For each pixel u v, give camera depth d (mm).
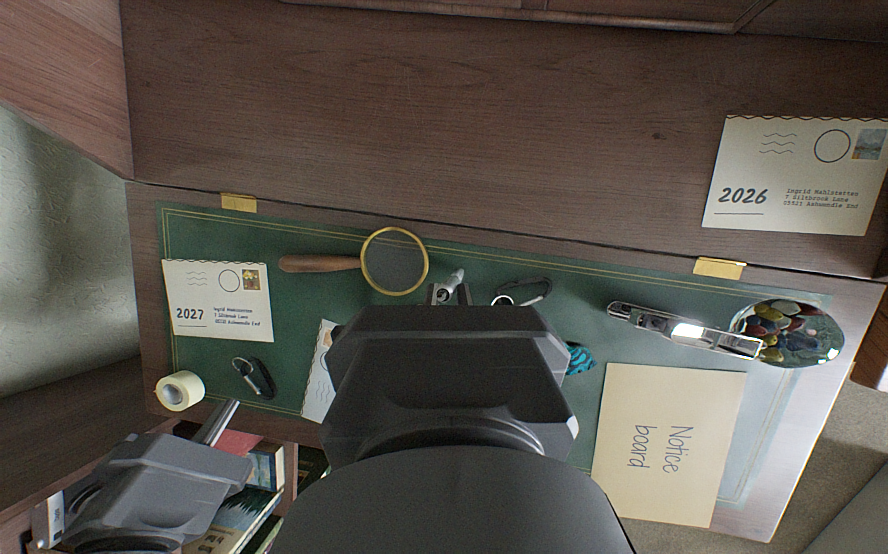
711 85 238
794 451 289
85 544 181
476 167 271
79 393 445
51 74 245
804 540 1083
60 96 252
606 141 255
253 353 339
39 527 380
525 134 261
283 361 336
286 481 802
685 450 300
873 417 973
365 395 77
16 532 439
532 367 89
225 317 331
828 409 277
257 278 318
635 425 301
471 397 76
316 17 263
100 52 273
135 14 280
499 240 282
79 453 343
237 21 271
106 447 356
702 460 300
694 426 294
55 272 456
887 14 197
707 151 247
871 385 284
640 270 272
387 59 262
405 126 271
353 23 260
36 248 433
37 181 424
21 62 229
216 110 289
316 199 294
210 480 239
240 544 676
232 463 258
